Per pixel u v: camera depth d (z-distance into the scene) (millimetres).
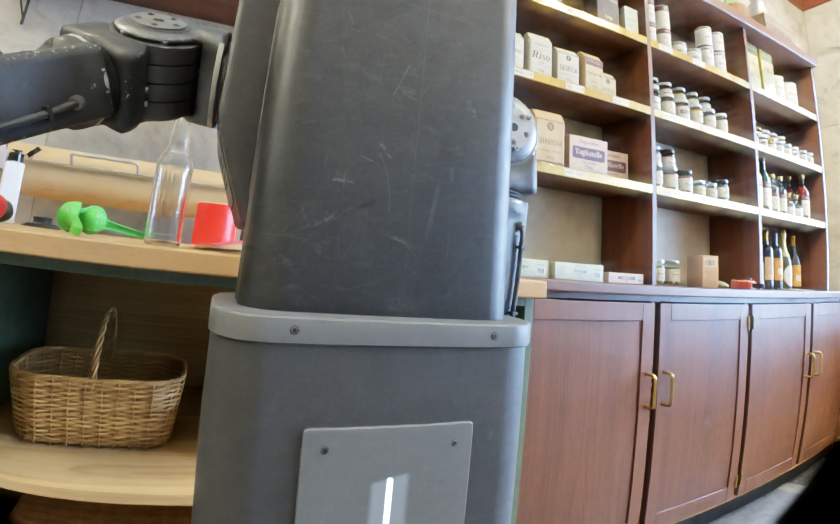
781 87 2173
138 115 412
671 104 1783
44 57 322
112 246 650
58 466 663
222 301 281
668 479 1302
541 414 1163
